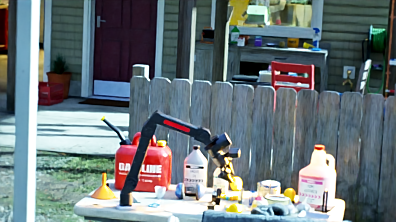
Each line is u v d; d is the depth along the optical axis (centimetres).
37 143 989.1
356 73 1244.7
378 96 636.0
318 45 1233.2
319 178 466.9
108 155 946.5
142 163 448.6
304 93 646.3
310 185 469.1
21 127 191.1
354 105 640.2
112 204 459.0
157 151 483.7
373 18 1231.3
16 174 192.6
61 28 1323.8
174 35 1290.6
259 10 1062.7
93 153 952.6
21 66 189.4
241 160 661.6
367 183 645.0
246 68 1277.0
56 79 1291.1
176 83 664.6
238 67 1217.6
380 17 1229.9
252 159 660.0
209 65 1225.2
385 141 638.8
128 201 450.7
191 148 668.3
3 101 1254.7
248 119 656.8
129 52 1324.9
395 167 639.5
